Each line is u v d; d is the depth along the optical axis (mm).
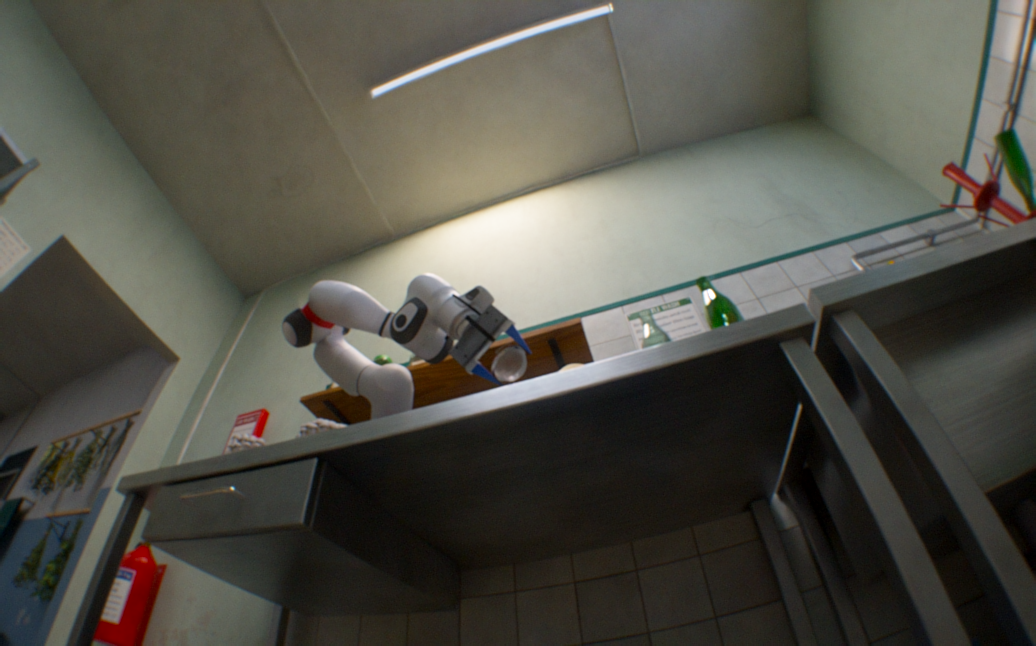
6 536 1921
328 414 1526
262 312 2589
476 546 962
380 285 2284
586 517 884
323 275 2626
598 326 1565
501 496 794
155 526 675
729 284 1496
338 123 2134
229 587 1251
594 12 1777
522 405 612
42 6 1401
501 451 689
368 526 742
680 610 864
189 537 648
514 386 636
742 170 1983
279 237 2559
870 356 492
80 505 1863
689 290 1541
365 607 922
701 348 574
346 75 1970
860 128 1788
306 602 907
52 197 1533
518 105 2152
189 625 1174
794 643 728
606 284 1715
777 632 757
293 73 1925
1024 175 966
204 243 2524
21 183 1375
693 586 892
